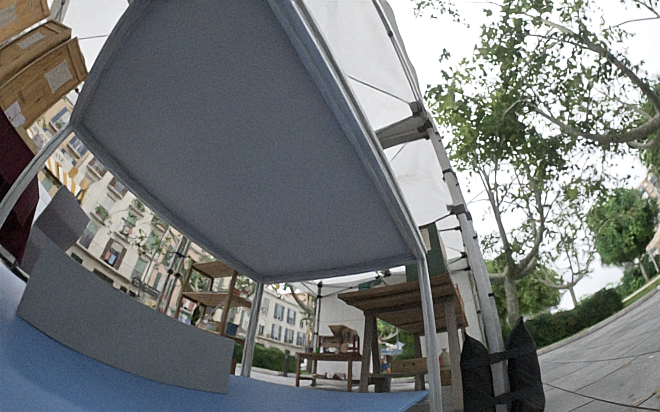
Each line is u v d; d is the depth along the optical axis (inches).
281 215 32.40
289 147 24.21
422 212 130.20
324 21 64.80
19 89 18.15
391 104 79.73
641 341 17.54
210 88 19.39
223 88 19.48
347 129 20.85
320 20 64.93
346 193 28.86
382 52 66.78
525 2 109.76
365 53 68.94
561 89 206.06
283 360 236.39
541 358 91.08
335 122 22.10
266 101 20.56
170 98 19.78
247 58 17.66
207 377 12.15
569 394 17.54
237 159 25.44
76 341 5.35
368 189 28.29
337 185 27.93
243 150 24.54
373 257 40.40
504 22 137.03
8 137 14.50
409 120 79.50
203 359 12.77
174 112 20.95
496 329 31.10
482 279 35.66
